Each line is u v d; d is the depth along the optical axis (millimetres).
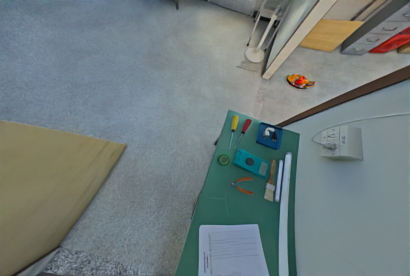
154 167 1317
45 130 728
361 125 424
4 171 685
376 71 1918
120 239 1124
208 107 1598
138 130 1435
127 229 1145
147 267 1083
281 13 1936
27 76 1547
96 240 1120
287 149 597
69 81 1570
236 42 2007
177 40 1932
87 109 1475
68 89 1536
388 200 336
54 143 779
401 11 1659
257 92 1727
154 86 1643
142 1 2102
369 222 349
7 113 1409
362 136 410
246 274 437
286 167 549
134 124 1455
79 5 1936
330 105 535
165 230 1155
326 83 1837
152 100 1574
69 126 1401
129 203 1203
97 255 1096
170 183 1278
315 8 1115
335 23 1811
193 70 1775
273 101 1696
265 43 2035
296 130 666
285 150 595
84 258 1091
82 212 1157
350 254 364
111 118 1460
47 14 1829
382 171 355
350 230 371
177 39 1938
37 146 729
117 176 1269
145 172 1296
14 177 717
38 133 712
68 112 1449
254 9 2116
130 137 1403
